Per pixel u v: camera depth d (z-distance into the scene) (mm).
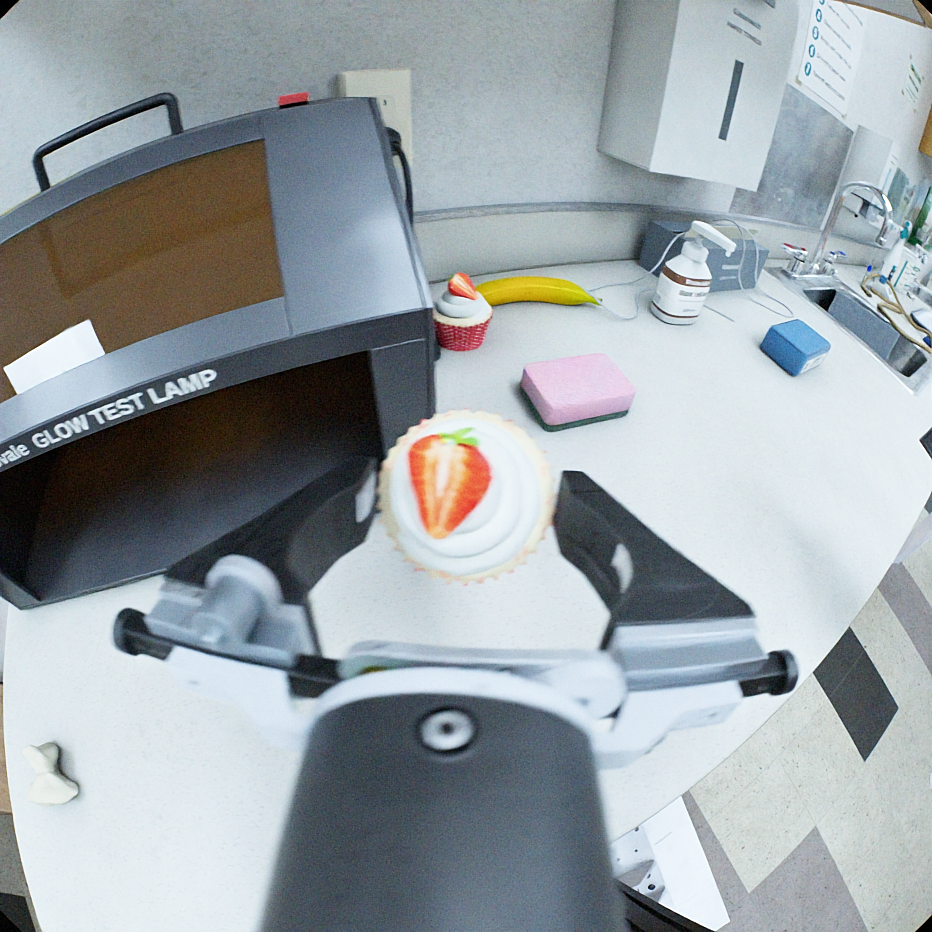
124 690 206
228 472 320
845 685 945
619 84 395
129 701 202
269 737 69
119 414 163
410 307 194
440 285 549
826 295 775
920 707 818
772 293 654
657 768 200
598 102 435
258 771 191
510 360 442
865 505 331
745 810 753
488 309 431
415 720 52
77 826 132
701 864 400
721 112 382
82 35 142
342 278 186
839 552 296
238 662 79
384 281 191
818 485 347
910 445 402
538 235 560
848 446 388
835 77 438
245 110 302
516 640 257
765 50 305
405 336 205
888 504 332
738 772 831
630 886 354
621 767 71
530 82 390
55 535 263
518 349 455
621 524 126
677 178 577
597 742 68
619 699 65
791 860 615
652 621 89
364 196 188
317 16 251
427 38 312
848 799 691
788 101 484
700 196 623
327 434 350
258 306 175
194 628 71
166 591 85
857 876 498
